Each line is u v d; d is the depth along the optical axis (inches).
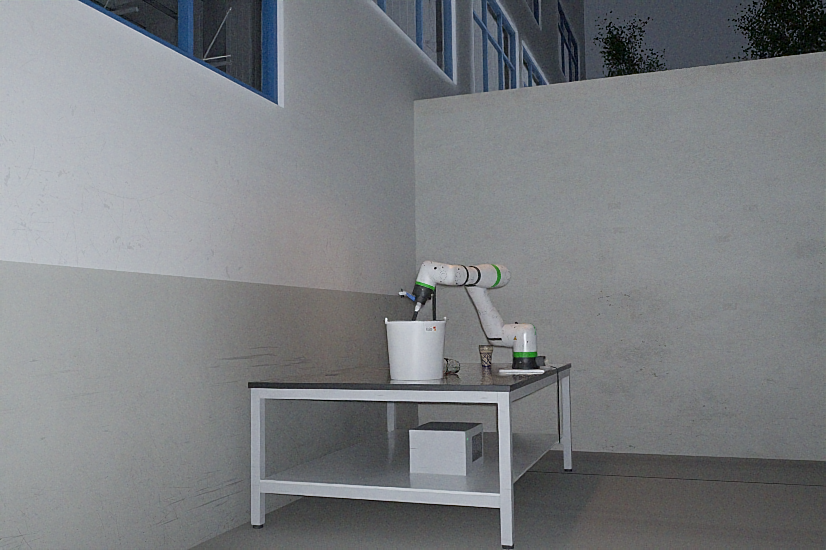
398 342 148.28
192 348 137.31
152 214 128.36
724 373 218.16
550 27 529.56
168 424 130.29
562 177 236.73
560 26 586.77
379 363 218.94
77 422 111.12
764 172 217.51
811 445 209.78
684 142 225.23
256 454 147.85
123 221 121.70
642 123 229.55
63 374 108.97
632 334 227.20
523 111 242.02
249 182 157.24
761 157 217.99
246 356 153.83
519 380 142.48
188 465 135.01
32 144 105.27
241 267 153.29
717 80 223.09
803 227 213.38
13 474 100.39
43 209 106.66
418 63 261.01
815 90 214.25
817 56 214.55
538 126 240.14
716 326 219.55
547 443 186.42
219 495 143.43
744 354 216.68
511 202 241.72
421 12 271.77
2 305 99.74
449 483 141.03
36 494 103.77
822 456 208.74
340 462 164.63
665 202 226.10
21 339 102.37
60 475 107.80
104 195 117.94
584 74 704.50
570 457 198.73
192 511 135.61
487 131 245.63
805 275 212.56
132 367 122.44
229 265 149.31
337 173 197.13
